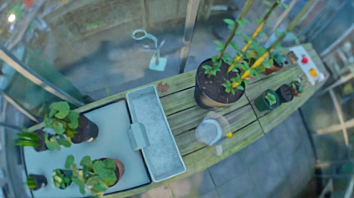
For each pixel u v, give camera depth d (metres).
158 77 1.568
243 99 0.653
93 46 1.704
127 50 1.698
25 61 0.402
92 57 1.626
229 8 1.975
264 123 0.610
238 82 0.378
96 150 0.494
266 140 1.357
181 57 0.595
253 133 0.587
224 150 0.549
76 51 1.657
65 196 0.381
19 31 0.731
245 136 0.579
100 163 0.306
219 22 2.099
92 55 1.638
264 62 0.276
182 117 0.595
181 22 2.000
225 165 1.233
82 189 0.269
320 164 1.104
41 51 1.254
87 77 1.501
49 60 1.573
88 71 1.536
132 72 1.570
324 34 1.950
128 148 0.514
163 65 1.629
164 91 0.630
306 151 1.307
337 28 1.448
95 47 1.697
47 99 0.596
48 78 0.584
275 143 1.345
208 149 0.548
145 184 0.457
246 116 0.618
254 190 1.124
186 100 0.628
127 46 1.726
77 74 1.508
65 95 0.471
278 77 0.740
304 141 1.366
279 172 1.201
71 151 0.474
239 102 0.645
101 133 0.525
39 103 0.540
